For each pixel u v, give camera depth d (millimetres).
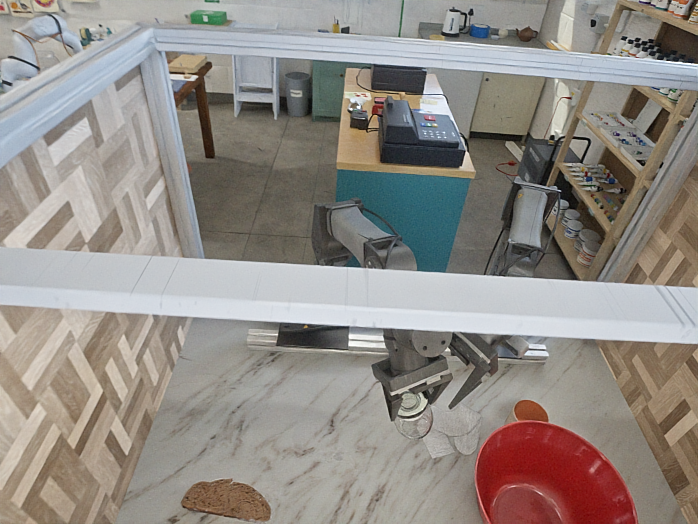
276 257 2844
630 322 245
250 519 821
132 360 857
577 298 258
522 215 829
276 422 994
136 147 822
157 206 935
